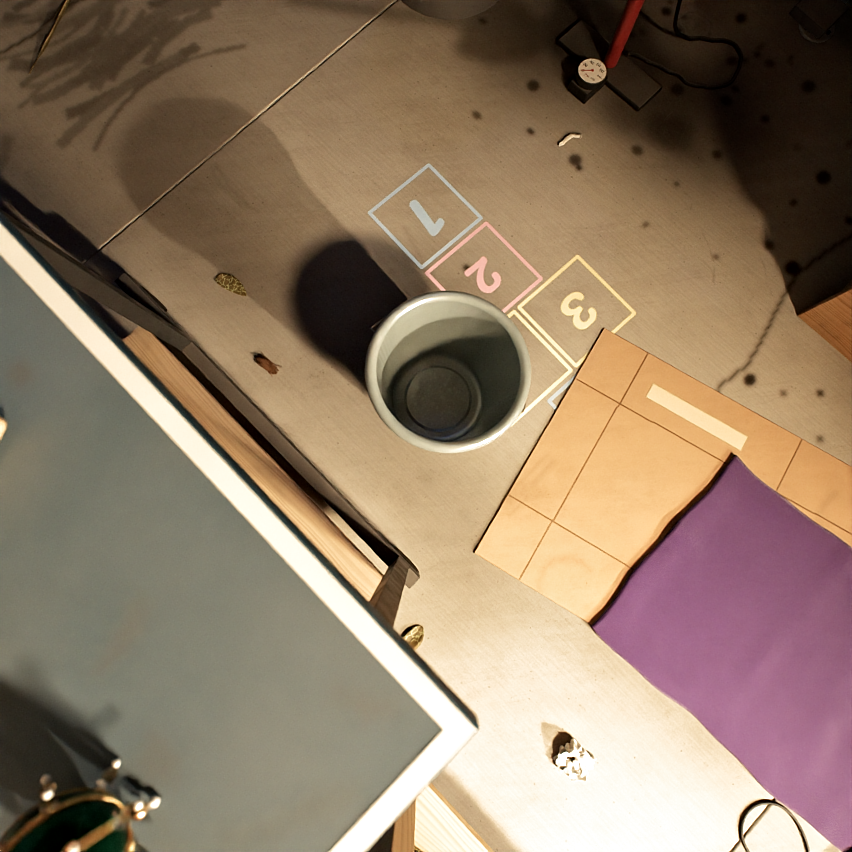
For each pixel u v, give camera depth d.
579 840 0.964
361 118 1.196
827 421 1.089
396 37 1.229
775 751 0.979
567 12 1.242
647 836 0.965
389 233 1.151
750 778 0.982
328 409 1.089
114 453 0.313
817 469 1.068
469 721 0.290
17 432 0.314
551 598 1.026
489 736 0.991
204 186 1.167
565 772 0.965
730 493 1.051
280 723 0.289
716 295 1.132
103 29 1.229
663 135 1.192
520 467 1.072
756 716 0.988
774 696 0.994
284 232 1.151
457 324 0.931
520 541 1.043
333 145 1.185
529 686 1.005
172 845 0.280
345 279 1.134
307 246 1.146
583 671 1.010
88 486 0.309
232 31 1.230
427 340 1.005
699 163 1.181
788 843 0.965
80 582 0.301
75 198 1.161
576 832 0.966
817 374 1.105
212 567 0.302
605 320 1.122
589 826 0.968
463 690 1.004
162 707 0.290
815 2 0.988
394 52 1.223
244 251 1.143
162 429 0.315
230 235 1.149
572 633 1.021
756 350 1.113
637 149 1.186
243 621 0.298
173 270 1.136
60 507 0.307
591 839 0.964
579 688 1.005
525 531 1.046
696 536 1.037
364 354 1.108
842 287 1.136
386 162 1.179
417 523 1.053
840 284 1.137
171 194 1.164
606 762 0.985
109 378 0.320
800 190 1.172
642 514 1.052
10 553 0.303
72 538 0.305
